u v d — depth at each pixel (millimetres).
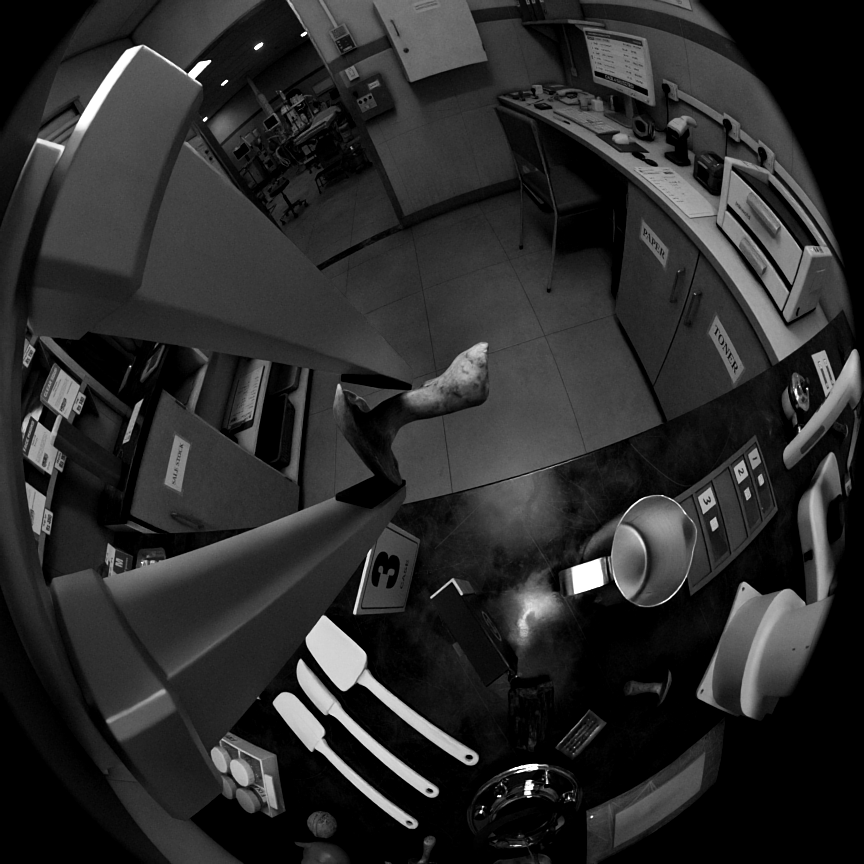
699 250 442
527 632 250
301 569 50
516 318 1475
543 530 291
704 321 513
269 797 197
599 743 149
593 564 176
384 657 295
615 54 504
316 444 1662
